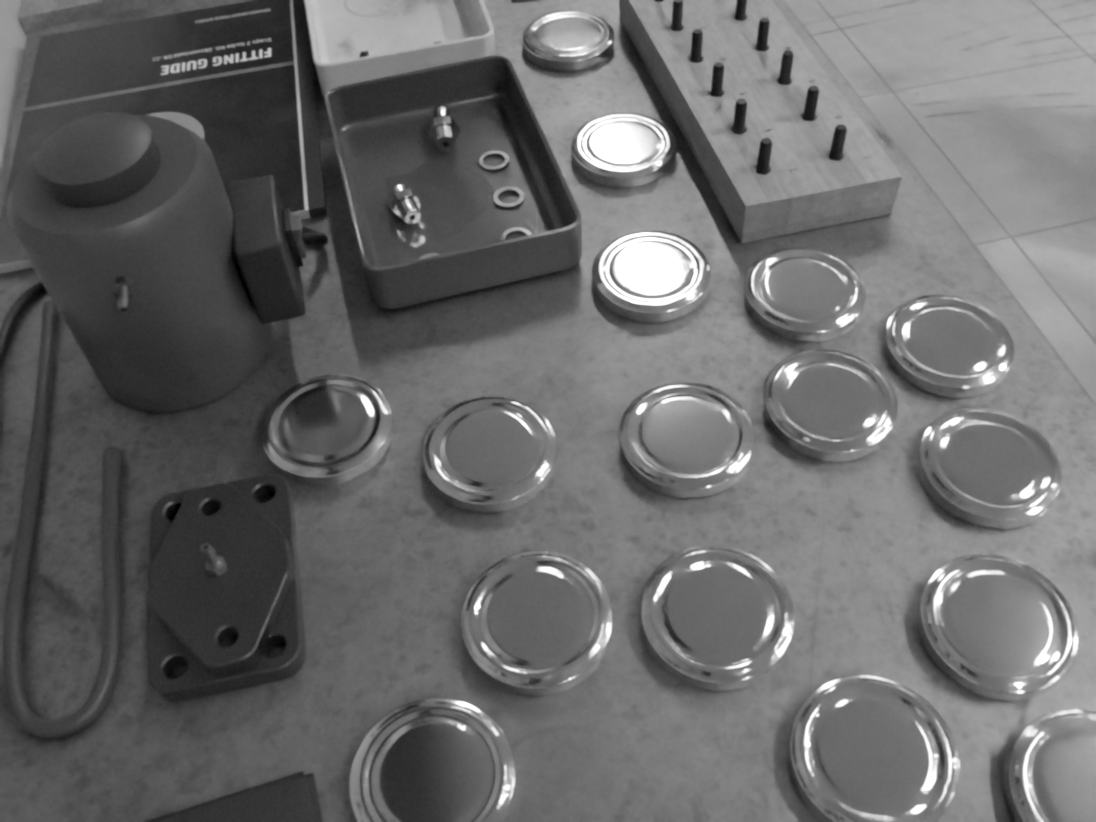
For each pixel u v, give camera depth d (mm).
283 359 586
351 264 633
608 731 441
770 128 649
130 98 748
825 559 488
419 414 556
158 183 489
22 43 848
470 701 453
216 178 510
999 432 516
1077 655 451
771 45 707
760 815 416
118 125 493
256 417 561
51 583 501
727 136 645
